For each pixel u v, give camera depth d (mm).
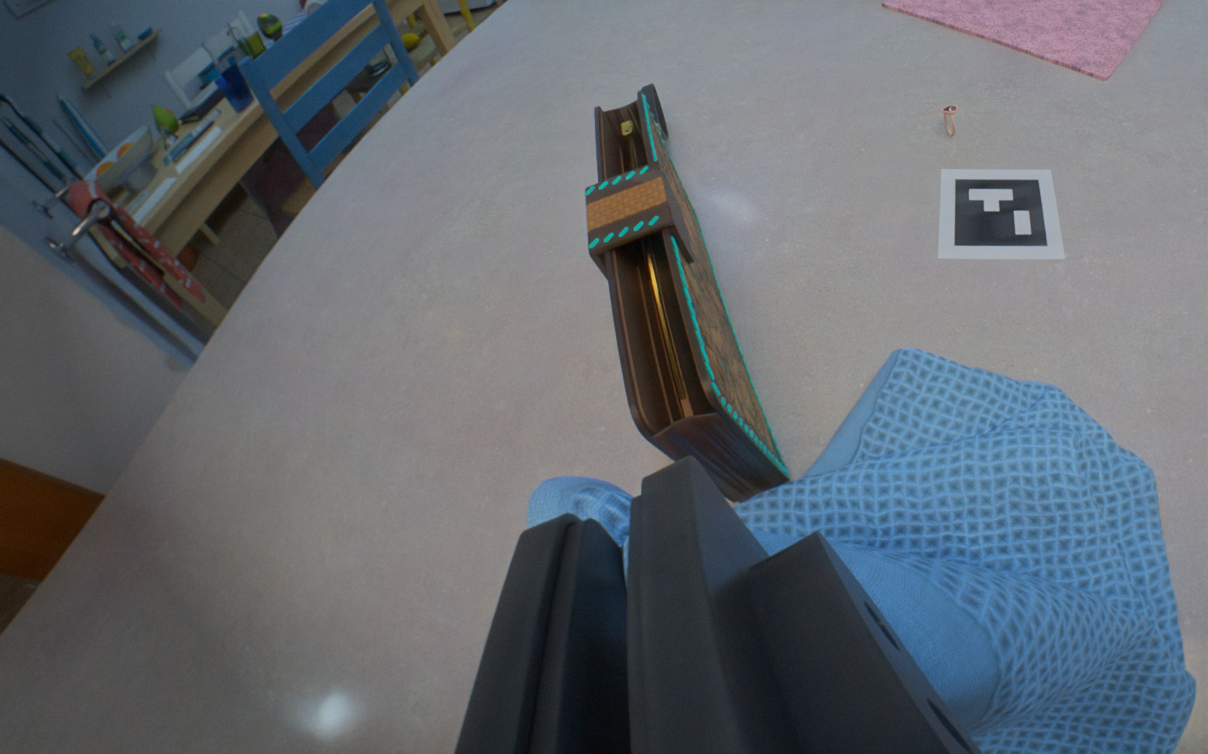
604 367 266
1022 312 281
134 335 178
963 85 446
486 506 195
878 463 201
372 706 92
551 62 546
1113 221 323
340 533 158
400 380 247
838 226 340
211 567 107
